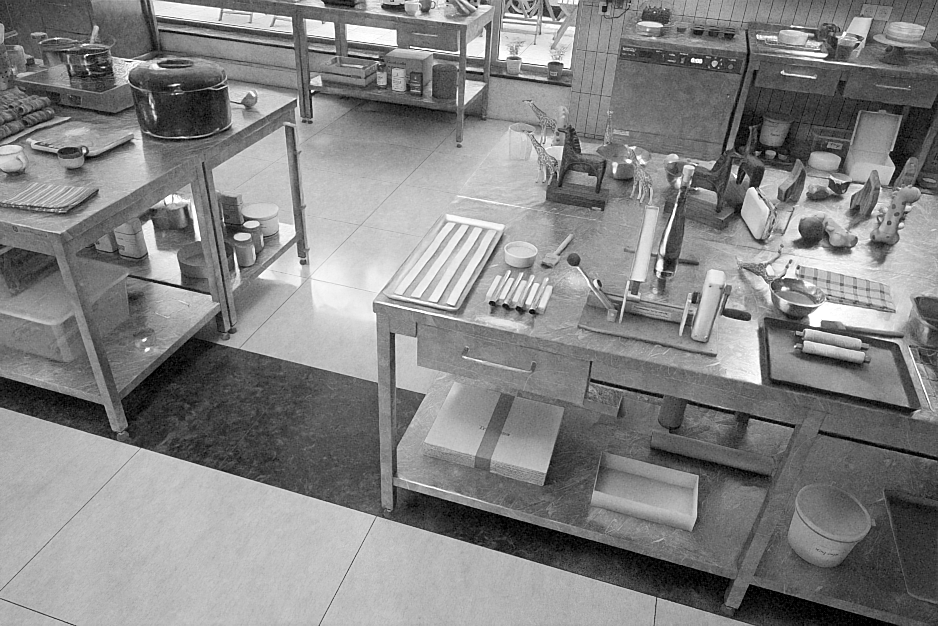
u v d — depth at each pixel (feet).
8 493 7.495
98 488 7.611
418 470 7.186
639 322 5.784
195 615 6.445
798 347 5.558
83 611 6.423
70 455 7.984
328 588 6.743
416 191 14.405
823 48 13.733
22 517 7.248
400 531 7.338
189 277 10.027
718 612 6.737
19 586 6.599
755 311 6.074
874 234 7.246
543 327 5.713
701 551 6.526
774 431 7.943
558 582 6.924
